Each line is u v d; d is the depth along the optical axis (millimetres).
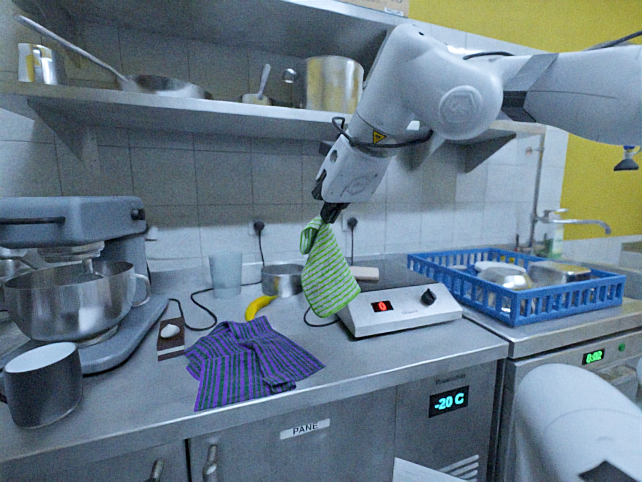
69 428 405
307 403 490
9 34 764
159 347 565
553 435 224
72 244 499
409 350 609
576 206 1649
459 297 904
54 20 708
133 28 842
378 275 825
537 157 1477
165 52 884
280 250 1094
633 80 226
